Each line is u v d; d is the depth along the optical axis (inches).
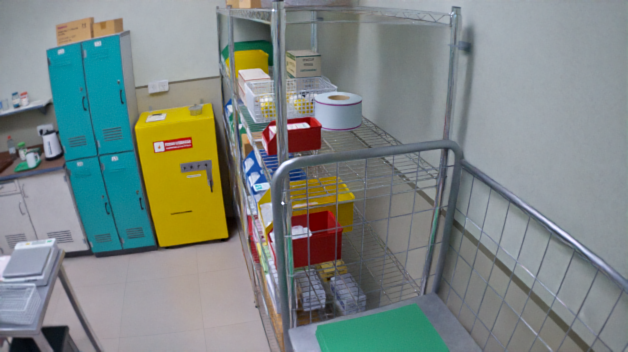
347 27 63.94
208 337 88.95
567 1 22.15
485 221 36.63
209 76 120.22
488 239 36.37
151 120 107.78
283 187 35.10
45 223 104.10
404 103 49.70
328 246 53.76
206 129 109.39
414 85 46.54
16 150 104.98
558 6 23.15
